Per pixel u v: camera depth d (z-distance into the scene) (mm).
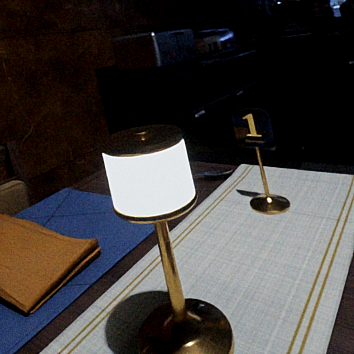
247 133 585
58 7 1509
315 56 2215
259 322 354
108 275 466
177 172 317
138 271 463
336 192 584
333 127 2202
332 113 2196
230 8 2847
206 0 2555
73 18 1563
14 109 1273
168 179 311
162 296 411
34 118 1328
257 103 1877
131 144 319
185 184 322
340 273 402
